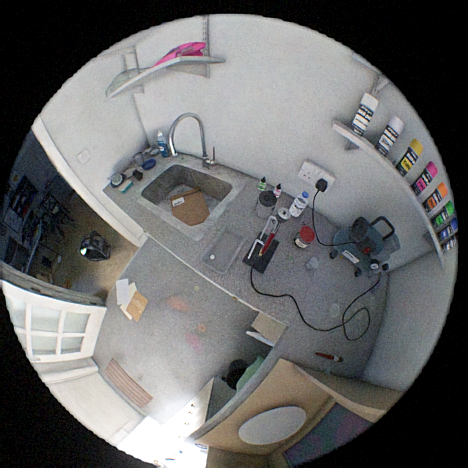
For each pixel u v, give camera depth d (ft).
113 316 3.759
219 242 1.781
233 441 0.534
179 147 2.554
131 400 2.181
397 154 0.470
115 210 3.144
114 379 2.514
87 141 1.316
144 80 0.816
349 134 0.590
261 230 1.868
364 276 1.578
